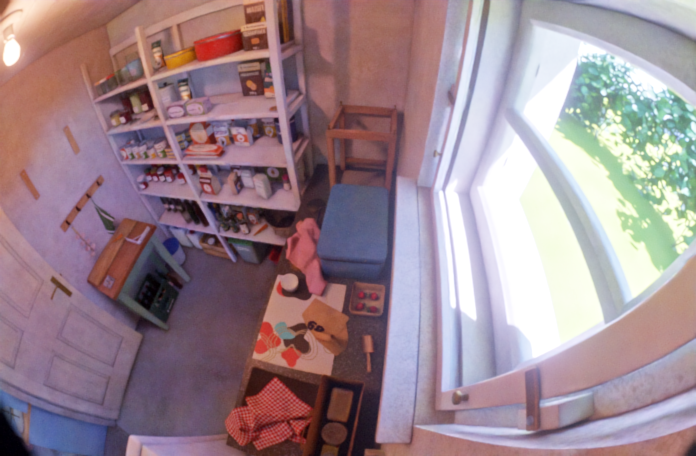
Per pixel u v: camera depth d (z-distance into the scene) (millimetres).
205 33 967
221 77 1177
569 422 69
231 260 2094
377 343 844
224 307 1777
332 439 525
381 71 1108
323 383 572
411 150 789
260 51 822
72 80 689
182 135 1292
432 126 479
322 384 556
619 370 50
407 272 435
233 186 1461
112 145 1205
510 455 70
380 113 1232
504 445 80
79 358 734
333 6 882
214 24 933
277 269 1052
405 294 406
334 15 916
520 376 126
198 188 1568
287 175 1489
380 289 982
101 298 1161
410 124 880
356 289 996
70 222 898
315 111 1316
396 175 1511
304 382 730
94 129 1020
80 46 633
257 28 780
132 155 1306
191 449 400
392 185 1442
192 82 1194
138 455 235
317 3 873
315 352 812
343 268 975
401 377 310
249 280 1968
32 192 553
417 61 734
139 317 1569
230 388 1336
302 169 1527
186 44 1003
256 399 653
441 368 296
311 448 492
